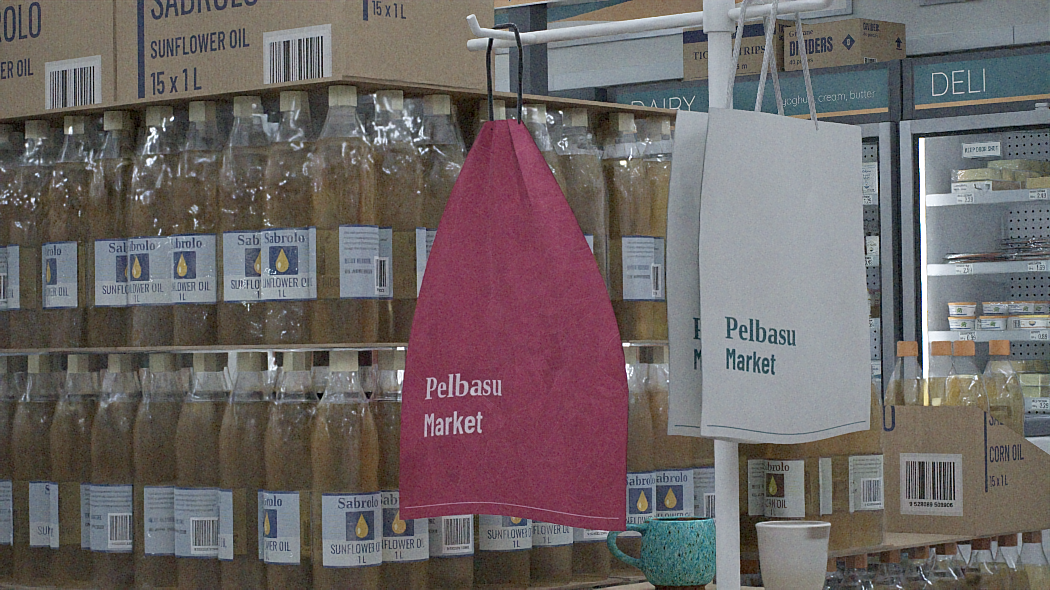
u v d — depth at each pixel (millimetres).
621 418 2657
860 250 2681
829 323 2628
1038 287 8985
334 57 2857
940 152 8748
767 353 2538
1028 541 4057
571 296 2689
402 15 2917
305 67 2887
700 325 2472
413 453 2853
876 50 9127
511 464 2752
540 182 2727
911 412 3938
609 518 2667
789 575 2817
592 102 3183
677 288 2505
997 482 3915
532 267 2737
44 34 3198
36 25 3209
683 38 9612
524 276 2740
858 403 2671
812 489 3587
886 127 8636
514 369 2744
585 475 2683
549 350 2720
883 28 9158
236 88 2954
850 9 9649
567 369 2698
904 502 3944
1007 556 6081
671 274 2499
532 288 2736
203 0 3001
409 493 2857
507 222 2751
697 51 9572
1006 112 8381
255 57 2942
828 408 2624
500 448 2764
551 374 2718
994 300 9000
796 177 2590
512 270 2745
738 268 2507
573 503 2698
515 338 2743
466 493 2799
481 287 2790
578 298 2686
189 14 3017
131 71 3085
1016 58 8357
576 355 2687
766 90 9022
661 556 3031
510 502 2757
